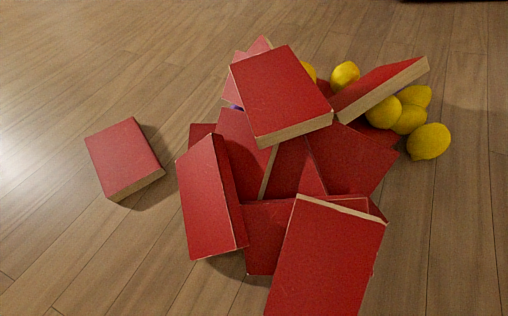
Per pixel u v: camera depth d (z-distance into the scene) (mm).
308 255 277
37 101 587
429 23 681
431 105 508
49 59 686
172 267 355
